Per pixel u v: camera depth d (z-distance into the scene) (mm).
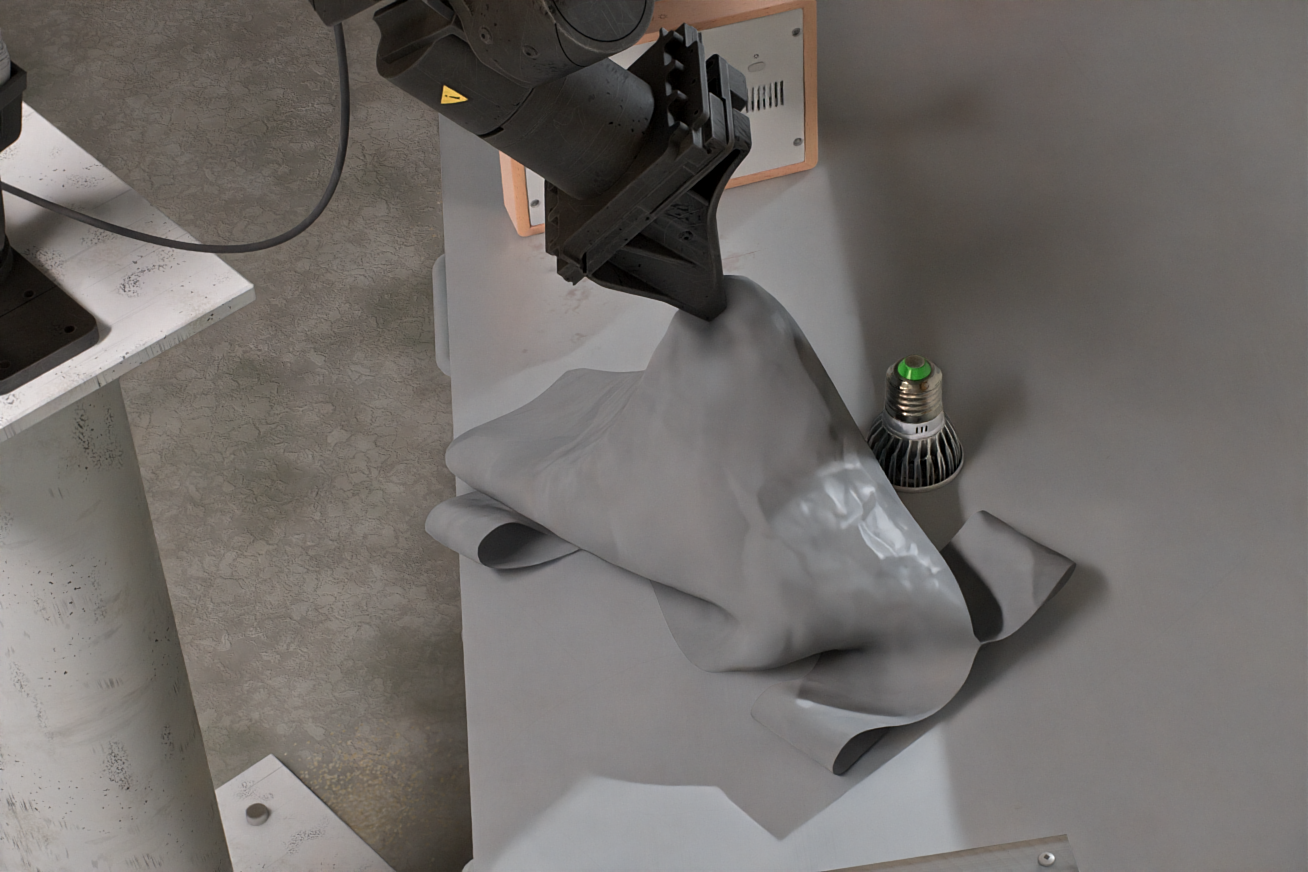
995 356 1402
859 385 1391
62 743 1702
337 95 3097
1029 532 1313
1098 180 1499
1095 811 1192
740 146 1179
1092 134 1528
